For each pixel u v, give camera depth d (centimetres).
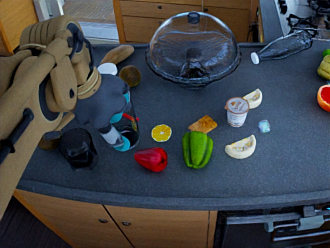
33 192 52.2
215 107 81.2
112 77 42.6
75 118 39.3
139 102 80.9
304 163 64.8
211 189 58.1
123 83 44.6
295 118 78.4
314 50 111.0
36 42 29.8
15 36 232.1
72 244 83.0
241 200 54.6
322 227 69.3
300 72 97.8
